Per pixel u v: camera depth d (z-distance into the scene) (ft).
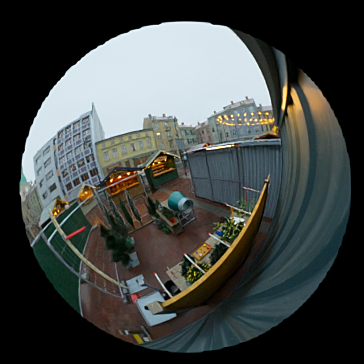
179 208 8.621
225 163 8.978
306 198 0.332
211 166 10.637
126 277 4.290
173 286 3.847
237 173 8.193
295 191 0.712
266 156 5.374
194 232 8.453
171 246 7.371
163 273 4.906
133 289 3.347
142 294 3.103
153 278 4.489
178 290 3.297
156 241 8.199
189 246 7.031
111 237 4.915
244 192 8.283
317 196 0.182
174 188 21.730
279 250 0.609
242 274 3.515
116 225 6.933
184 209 9.707
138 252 6.987
